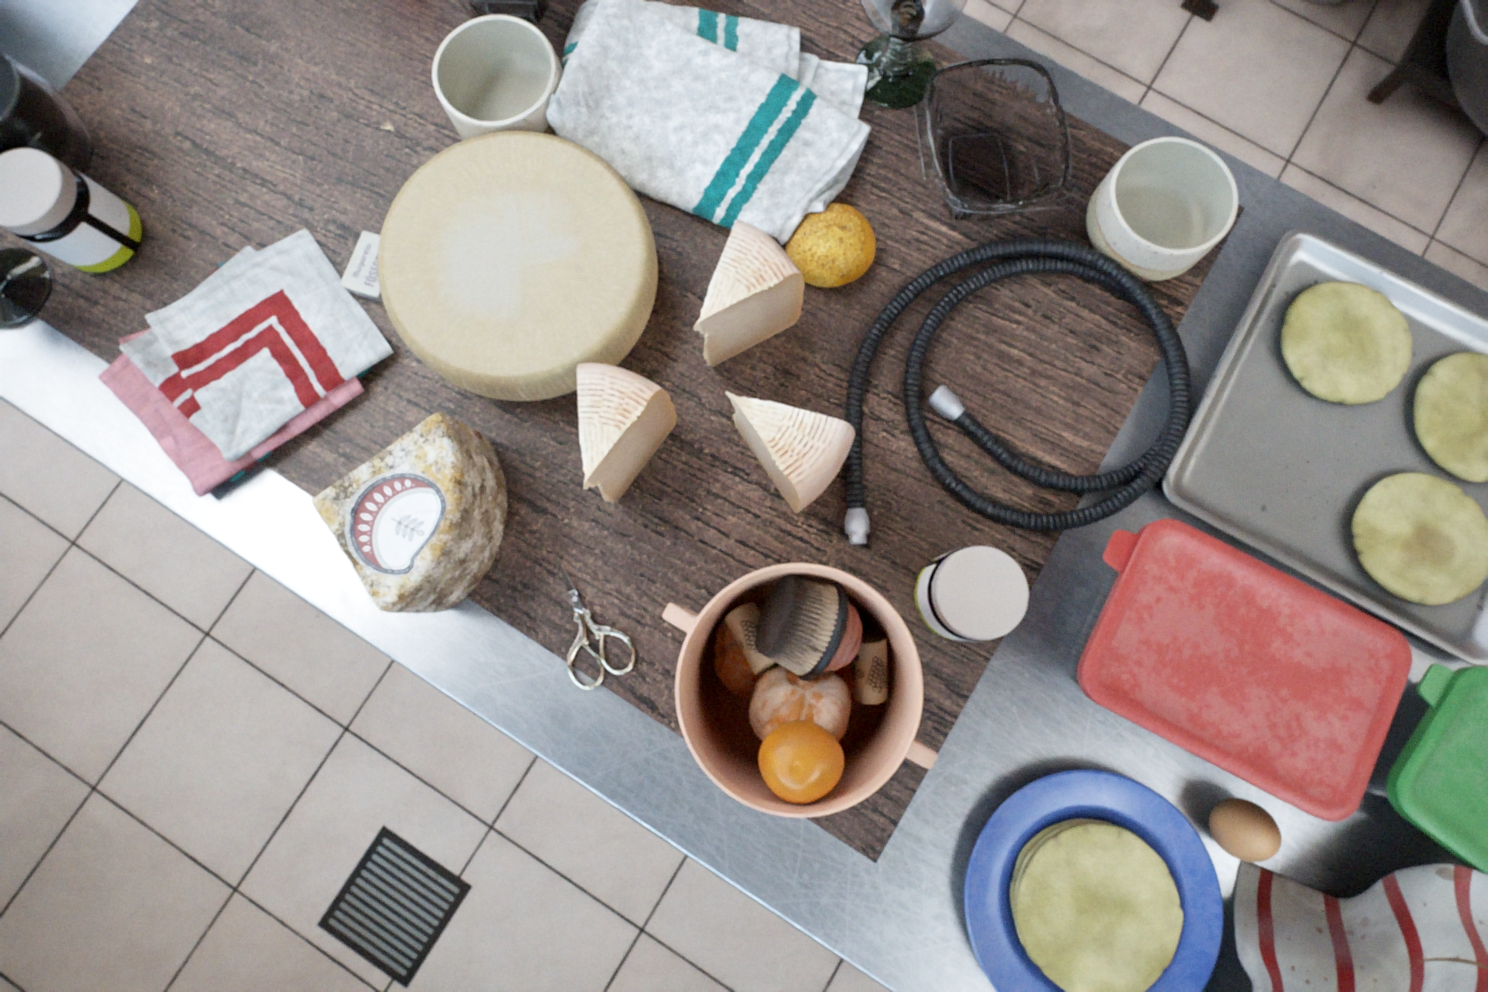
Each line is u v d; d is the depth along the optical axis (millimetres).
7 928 1432
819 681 529
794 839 612
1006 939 588
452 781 1476
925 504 656
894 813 614
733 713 619
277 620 1527
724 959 1425
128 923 1434
